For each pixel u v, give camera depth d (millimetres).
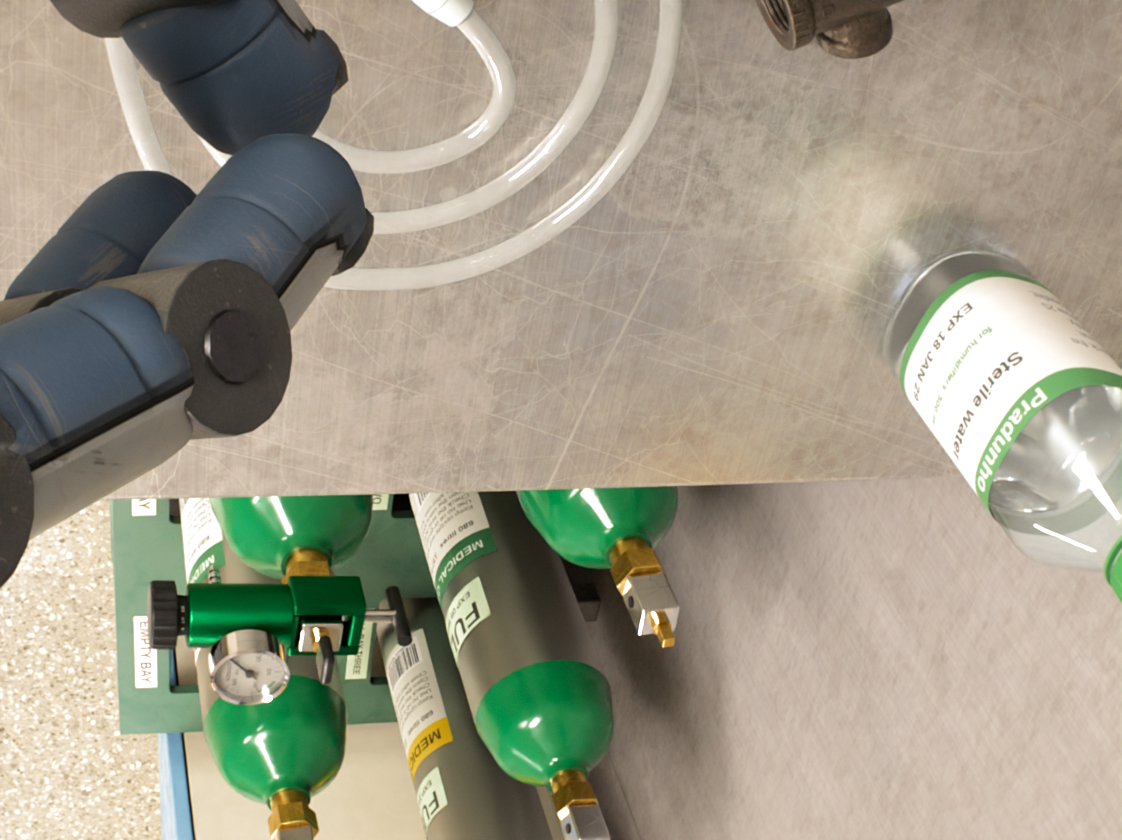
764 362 661
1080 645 783
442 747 1348
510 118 557
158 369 124
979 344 601
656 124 574
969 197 634
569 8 535
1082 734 778
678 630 1351
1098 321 699
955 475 738
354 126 543
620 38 548
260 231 138
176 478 618
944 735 918
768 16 541
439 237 581
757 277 632
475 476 659
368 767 1558
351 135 545
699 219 606
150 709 1485
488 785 1306
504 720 1107
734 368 659
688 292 627
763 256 626
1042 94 610
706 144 586
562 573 1233
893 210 628
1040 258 665
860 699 1025
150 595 827
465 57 537
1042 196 644
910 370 641
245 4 150
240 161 144
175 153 530
